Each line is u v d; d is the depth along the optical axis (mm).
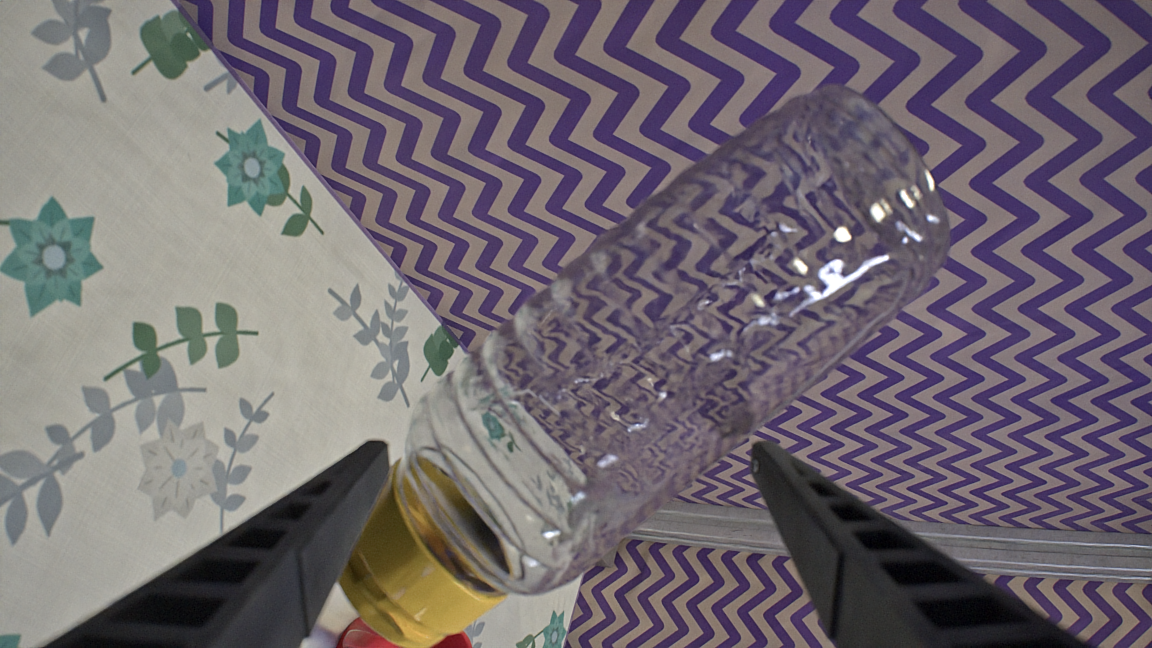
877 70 394
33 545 395
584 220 560
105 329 439
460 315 717
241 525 126
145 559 458
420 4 437
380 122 529
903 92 401
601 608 952
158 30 465
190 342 492
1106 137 383
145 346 463
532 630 873
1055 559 749
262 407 545
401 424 679
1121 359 523
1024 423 623
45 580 400
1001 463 685
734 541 904
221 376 514
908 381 618
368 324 643
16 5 382
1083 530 753
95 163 431
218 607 102
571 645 938
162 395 473
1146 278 454
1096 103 369
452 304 705
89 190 428
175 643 89
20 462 391
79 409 423
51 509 406
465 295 686
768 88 424
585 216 556
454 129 517
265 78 520
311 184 587
